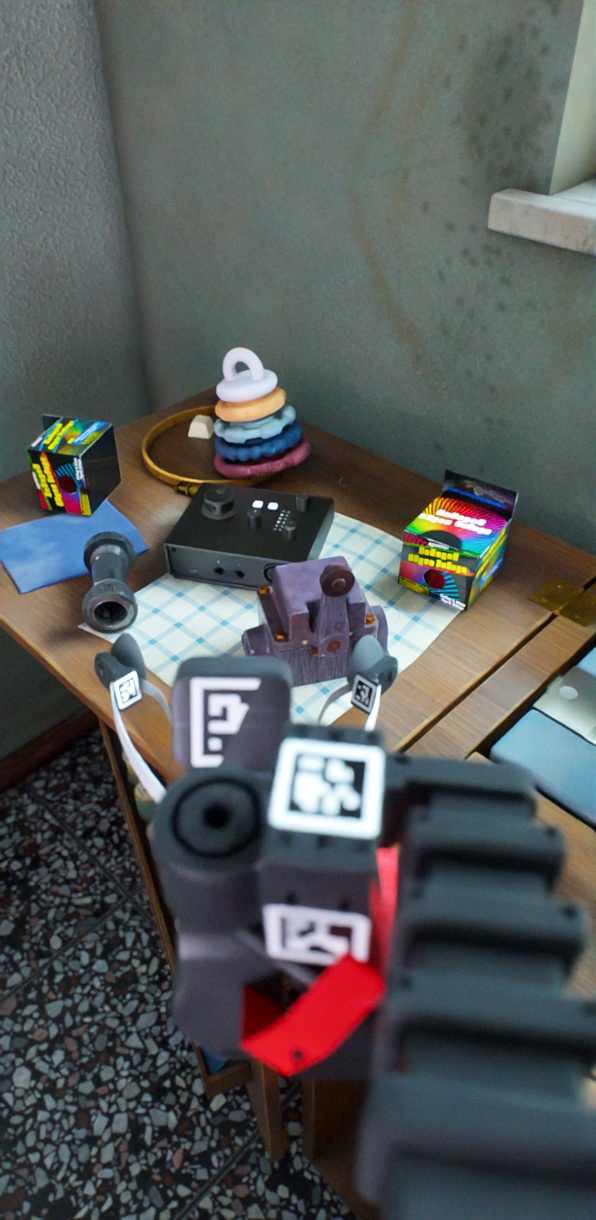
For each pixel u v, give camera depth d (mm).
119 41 989
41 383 1182
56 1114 1117
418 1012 197
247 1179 1055
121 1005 1223
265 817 242
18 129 995
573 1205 171
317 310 968
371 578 764
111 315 1211
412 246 829
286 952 262
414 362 900
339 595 577
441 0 689
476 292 801
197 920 269
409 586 745
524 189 717
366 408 989
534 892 230
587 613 718
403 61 740
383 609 676
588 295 721
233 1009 298
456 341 847
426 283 839
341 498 865
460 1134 176
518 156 706
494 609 728
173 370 1248
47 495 845
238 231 1000
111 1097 1131
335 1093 913
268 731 356
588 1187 173
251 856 253
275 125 880
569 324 747
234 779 276
